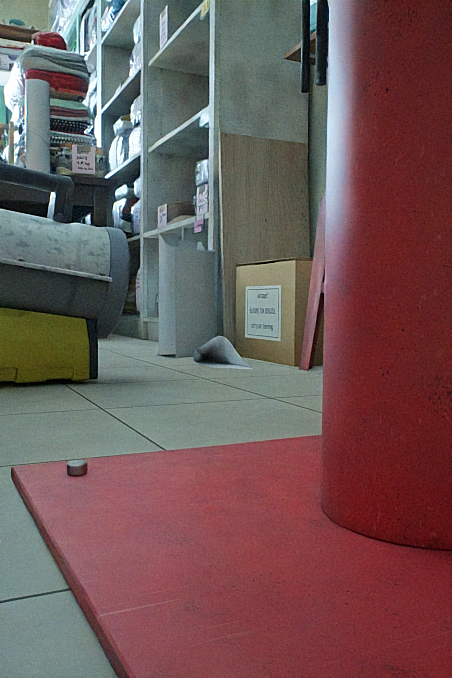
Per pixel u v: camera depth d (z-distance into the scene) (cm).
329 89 44.9
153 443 73.7
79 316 125.9
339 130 42.8
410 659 27.1
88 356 125.4
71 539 40.4
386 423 40.1
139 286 293.5
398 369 39.5
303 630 29.4
